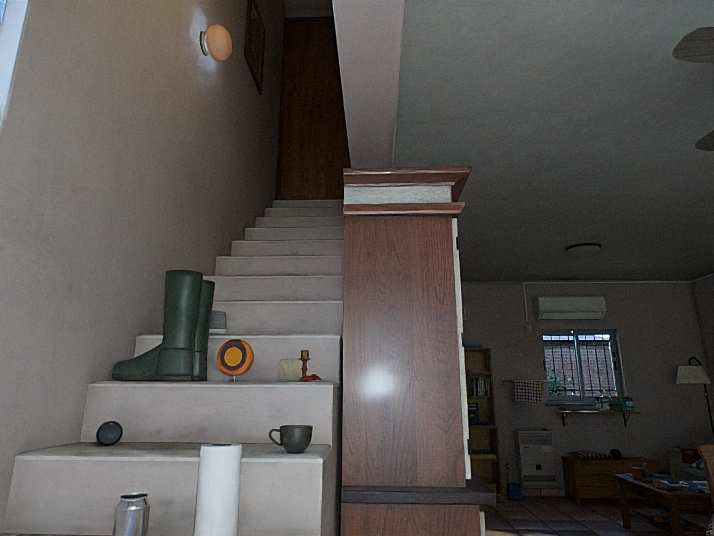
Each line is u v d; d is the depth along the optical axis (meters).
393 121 1.943
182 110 2.211
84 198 1.457
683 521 3.888
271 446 1.314
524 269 5.518
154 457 1.153
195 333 1.557
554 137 2.626
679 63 2.027
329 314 2.020
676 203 3.548
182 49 2.217
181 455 1.157
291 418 1.414
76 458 1.161
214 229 2.640
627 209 3.670
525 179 3.152
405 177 1.753
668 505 3.576
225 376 1.714
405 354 1.630
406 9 1.744
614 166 2.964
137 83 1.791
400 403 1.589
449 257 1.711
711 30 1.495
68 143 1.383
